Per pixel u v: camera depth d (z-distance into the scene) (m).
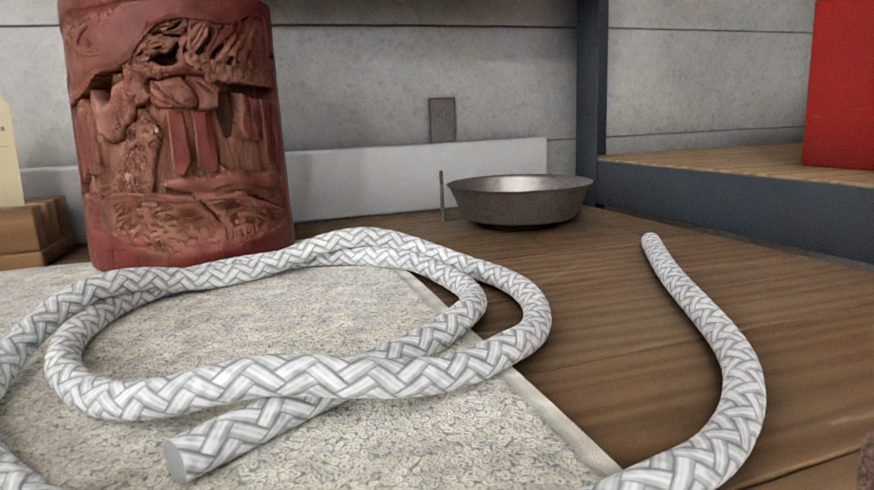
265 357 0.138
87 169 0.297
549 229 0.402
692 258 0.308
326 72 0.473
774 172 0.350
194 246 0.298
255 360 0.137
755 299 0.238
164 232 0.294
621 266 0.299
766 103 0.631
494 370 0.162
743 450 0.121
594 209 0.476
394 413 0.151
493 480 0.121
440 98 0.504
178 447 0.120
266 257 0.287
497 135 0.534
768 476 0.124
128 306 0.239
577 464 0.125
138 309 0.248
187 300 0.258
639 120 0.581
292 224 0.357
